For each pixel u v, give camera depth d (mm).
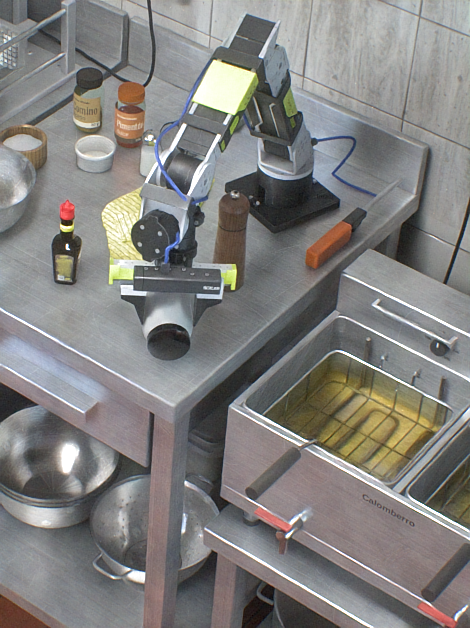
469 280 2990
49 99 3114
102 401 2652
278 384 2694
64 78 3149
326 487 2551
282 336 2879
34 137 2963
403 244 3045
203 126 2456
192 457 3321
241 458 2643
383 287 2708
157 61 3161
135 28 3154
